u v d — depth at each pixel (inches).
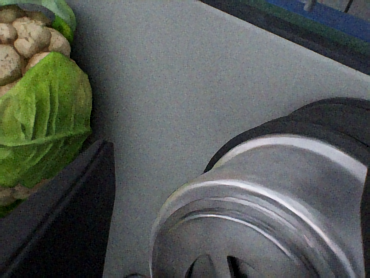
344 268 4.15
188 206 4.98
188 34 9.85
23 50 10.02
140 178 11.82
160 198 11.53
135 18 10.67
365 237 2.97
